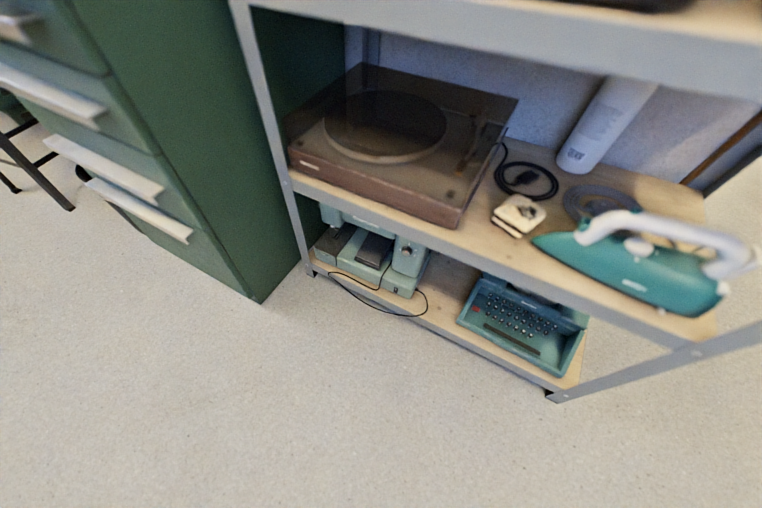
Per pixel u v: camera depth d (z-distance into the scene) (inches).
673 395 33.82
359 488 29.12
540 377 31.36
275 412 33.09
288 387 34.61
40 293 42.17
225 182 26.44
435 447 31.06
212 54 20.67
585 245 20.27
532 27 11.91
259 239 34.24
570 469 29.89
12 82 20.42
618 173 28.11
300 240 36.53
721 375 35.05
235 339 38.03
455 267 39.53
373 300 38.56
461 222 24.60
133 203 30.15
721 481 29.24
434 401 33.63
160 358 36.68
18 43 18.23
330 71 32.45
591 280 20.91
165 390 34.51
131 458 30.68
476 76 30.02
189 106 20.82
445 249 24.23
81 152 26.55
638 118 26.02
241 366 36.05
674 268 18.41
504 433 31.75
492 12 12.20
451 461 30.34
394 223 25.14
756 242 46.64
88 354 37.03
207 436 31.78
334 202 27.35
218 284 42.84
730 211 50.59
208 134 23.01
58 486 29.38
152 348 37.42
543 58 12.43
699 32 9.96
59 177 57.07
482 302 35.78
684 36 10.13
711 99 23.02
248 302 41.11
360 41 33.35
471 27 12.91
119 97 17.19
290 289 42.27
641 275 19.02
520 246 23.09
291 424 32.39
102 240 47.81
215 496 28.84
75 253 46.31
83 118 18.18
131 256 45.89
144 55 17.31
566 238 20.89
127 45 16.45
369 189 24.97
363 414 32.91
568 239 20.81
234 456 30.72
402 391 34.27
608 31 10.94
